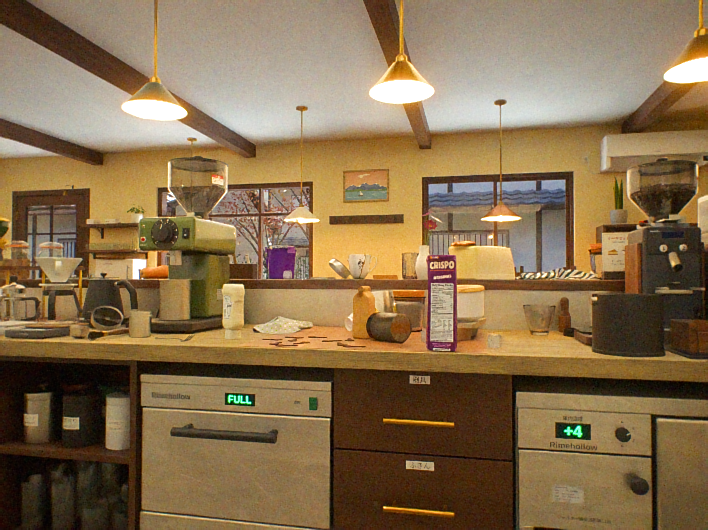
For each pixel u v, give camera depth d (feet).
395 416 3.966
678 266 4.678
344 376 4.090
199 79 12.514
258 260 18.611
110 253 19.711
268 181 18.464
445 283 3.882
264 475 4.241
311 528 4.164
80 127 16.475
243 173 18.669
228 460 4.309
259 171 18.544
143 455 4.472
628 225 15.144
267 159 18.492
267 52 11.024
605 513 3.663
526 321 5.646
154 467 4.447
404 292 5.296
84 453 4.556
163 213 19.524
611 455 3.670
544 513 3.747
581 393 3.731
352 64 11.630
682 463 3.559
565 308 5.377
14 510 4.949
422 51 10.964
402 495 3.973
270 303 6.260
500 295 5.709
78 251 19.988
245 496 4.270
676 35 10.231
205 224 5.472
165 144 18.525
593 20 9.646
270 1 9.006
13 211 20.614
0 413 4.806
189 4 9.108
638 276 4.847
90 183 19.968
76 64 10.582
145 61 11.488
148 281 6.568
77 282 6.781
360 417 4.056
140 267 18.923
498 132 16.862
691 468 3.547
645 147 15.202
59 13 9.424
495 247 6.097
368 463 4.034
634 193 4.987
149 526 4.443
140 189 19.514
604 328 3.778
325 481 4.134
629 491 3.635
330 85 12.886
